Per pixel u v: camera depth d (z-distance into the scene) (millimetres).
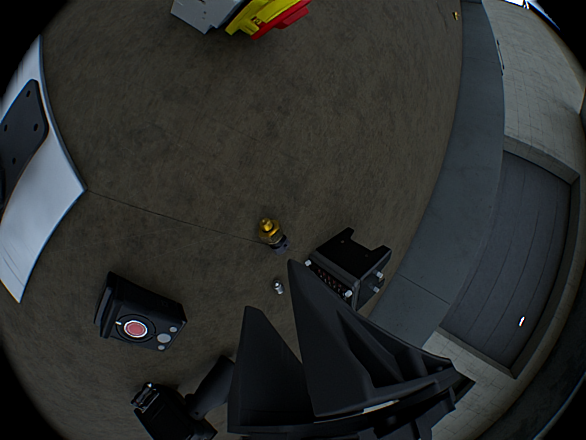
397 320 689
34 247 56
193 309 224
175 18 83
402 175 455
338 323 81
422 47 325
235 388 79
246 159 200
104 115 90
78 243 105
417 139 450
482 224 549
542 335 740
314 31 170
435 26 336
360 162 324
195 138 158
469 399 1117
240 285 262
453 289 576
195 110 146
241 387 77
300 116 218
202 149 166
